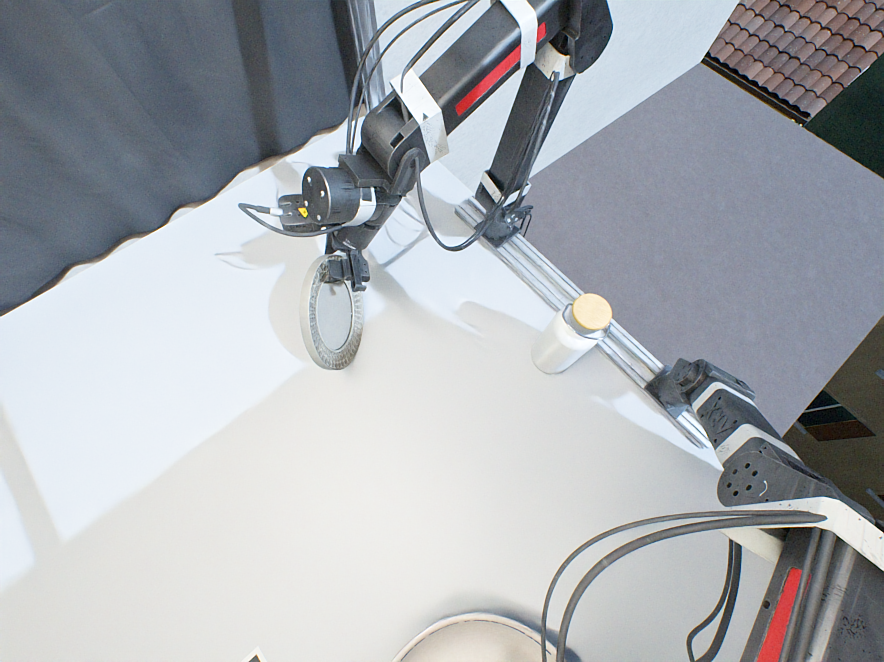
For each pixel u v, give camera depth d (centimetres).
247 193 83.3
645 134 206.5
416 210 82.4
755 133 208.2
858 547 22.4
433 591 56.3
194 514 59.5
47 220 66.6
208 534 58.5
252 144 82.6
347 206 42.3
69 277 80.2
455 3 41.3
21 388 66.4
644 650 54.0
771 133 208.4
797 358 159.3
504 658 52.1
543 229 181.7
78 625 54.0
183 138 71.5
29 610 54.5
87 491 60.5
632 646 54.2
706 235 182.1
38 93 54.3
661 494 61.8
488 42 38.5
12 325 70.8
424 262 77.5
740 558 33.8
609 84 174.7
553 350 59.8
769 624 25.3
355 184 42.0
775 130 209.4
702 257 177.3
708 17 190.8
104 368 68.0
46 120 56.3
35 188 62.7
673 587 57.0
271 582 56.3
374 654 53.3
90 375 67.5
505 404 66.9
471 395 67.4
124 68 58.5
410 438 64.4
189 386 67.1
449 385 68.0
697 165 198.7
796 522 23.7
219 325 71.5
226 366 68.6
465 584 56.7
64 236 70.2
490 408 66.6
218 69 68.2
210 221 80.4
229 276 75.5
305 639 53.8
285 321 72.1
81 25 52.1
